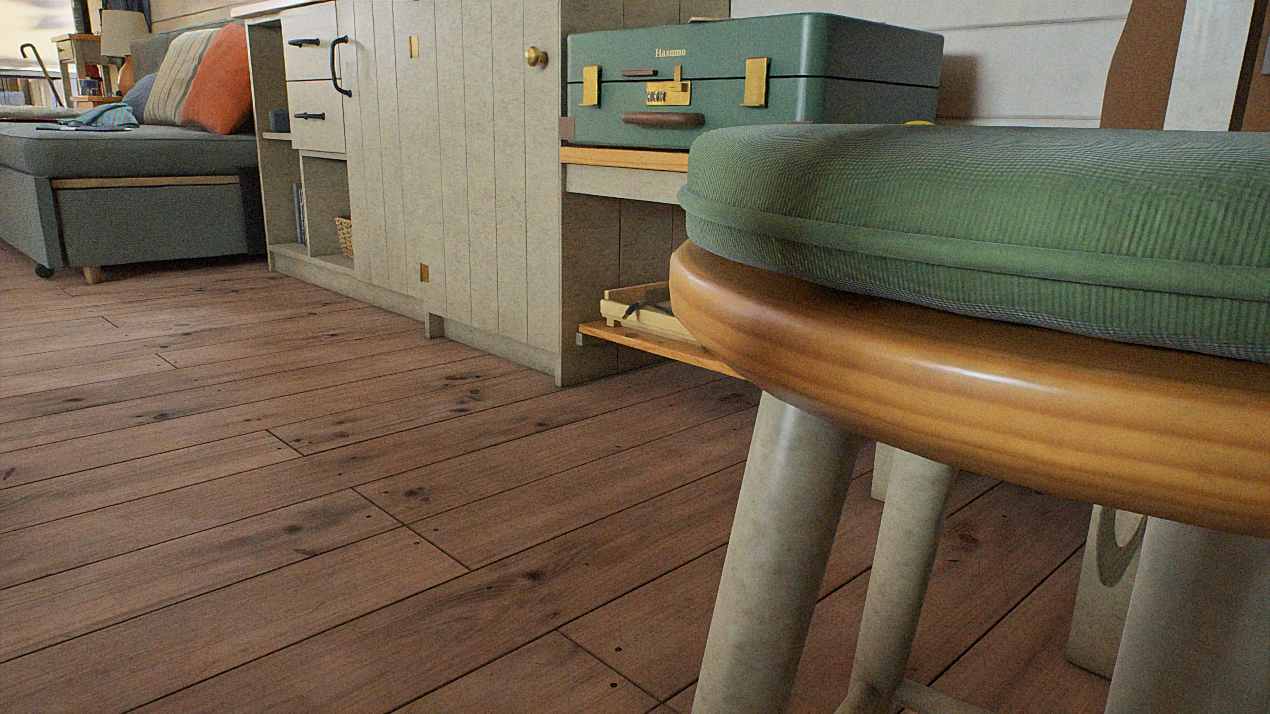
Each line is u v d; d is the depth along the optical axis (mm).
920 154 180
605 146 1450
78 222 2391
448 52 1668
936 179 170
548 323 1586
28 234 2485
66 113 3157
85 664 766
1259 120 824
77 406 1436
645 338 1496
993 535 1054
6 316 2050
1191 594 477
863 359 180
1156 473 147
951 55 1399
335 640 810
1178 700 491
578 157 1442
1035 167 161
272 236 2694
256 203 2705
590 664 785
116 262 2480
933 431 171
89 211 2405
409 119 1902
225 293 2374
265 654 787
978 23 1359
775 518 267
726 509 1107
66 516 1047
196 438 1307
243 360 1728
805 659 799
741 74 1154
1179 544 477
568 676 767
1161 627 491
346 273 2318
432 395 1537
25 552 959
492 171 1631
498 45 1548
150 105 3087
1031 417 157
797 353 195
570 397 1545
